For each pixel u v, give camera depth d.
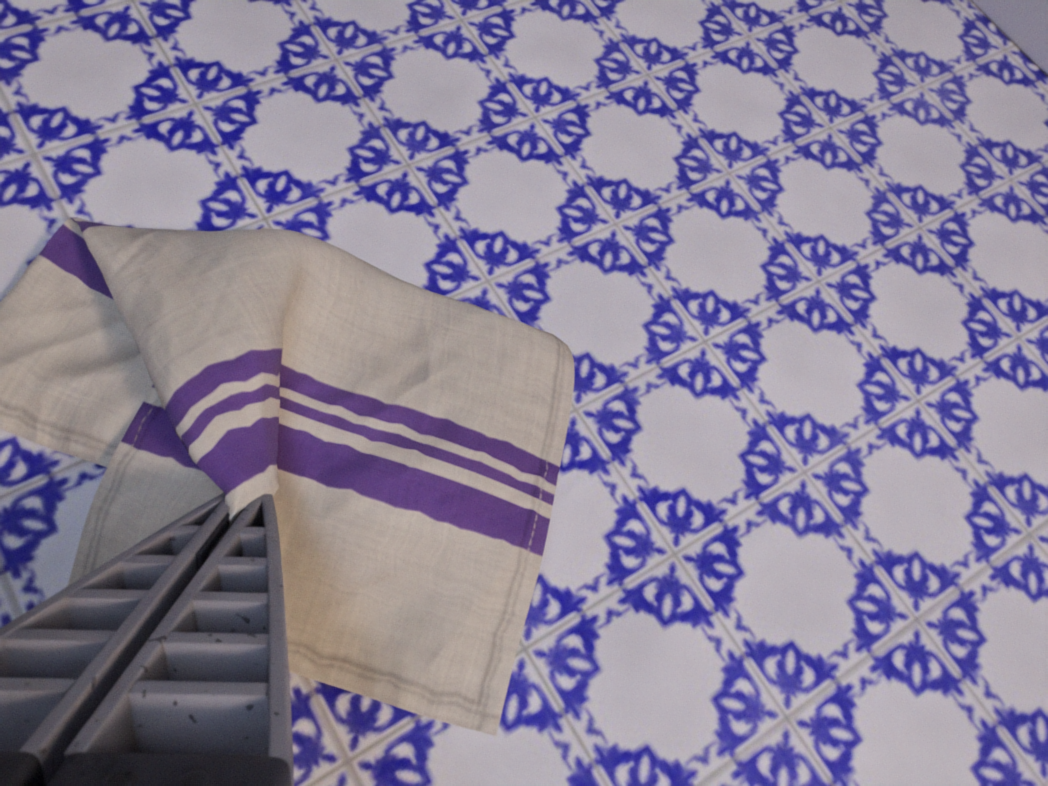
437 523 0.267
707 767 0.270
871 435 0.332
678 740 0.272
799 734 0.279
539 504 0.285
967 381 0.350
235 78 0.357
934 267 0.373
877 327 0.354
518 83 0.380
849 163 0.391
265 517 0.213
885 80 0.419
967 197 0.394
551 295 0.336
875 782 0.276
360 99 0.362
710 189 0.372
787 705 0.282
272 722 0.142
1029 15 0.433
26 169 0.323
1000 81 0.431
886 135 0.403
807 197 0.379
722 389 0.330
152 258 0.275
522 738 0.265
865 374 0.343
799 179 0.382
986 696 0.294
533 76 0.384
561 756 0.265
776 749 0.276
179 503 0.247
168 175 0.331
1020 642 0.305
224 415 0.234
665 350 0.333
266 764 0.133
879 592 0.304
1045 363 0.360
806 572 0.303
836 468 0.323
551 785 0.261
